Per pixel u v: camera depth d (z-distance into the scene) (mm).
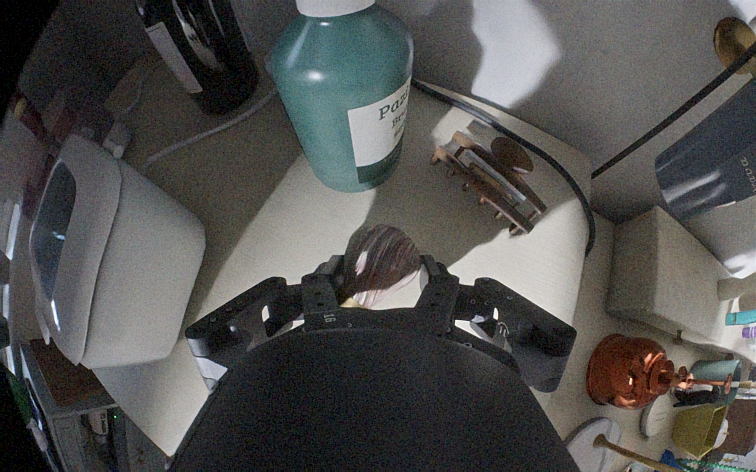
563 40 149
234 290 159
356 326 85
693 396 202
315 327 67
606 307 274
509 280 186
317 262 172
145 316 98
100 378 106
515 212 172
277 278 112
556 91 200
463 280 182
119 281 75
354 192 180
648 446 231
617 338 251
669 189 123
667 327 247
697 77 100
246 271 164
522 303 102
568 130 236
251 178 180
